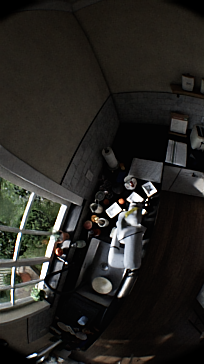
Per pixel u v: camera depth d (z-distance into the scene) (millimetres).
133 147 1190
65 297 685
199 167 845
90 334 356
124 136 1302
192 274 958
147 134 1207
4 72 167
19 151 391
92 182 1040
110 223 932
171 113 955
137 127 1304
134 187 964
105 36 376
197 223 1309
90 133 862
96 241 1059
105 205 1018
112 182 1094
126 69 696
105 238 887
